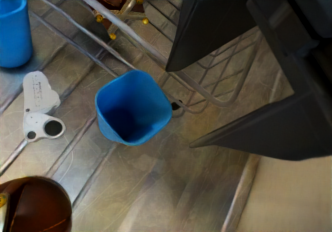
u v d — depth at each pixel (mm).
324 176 156
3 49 186
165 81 290
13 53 202
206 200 231
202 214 222
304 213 151
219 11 110
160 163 281
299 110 58
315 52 58
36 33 254
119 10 229
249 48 403
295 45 58
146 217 257
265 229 169
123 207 254
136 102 243
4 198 122
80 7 285
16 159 219
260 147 74
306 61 63
